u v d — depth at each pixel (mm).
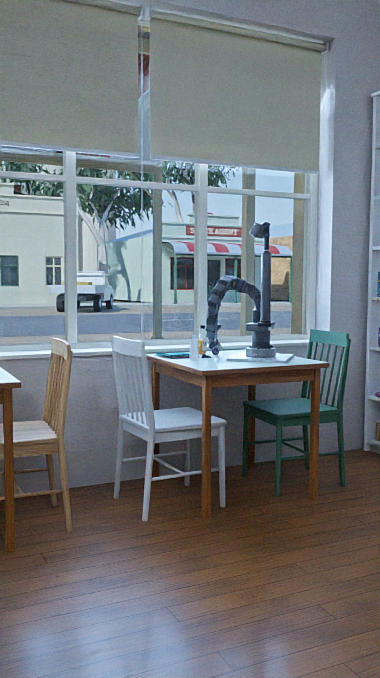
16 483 3048
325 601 2354
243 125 4048
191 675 1908
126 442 3761
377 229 4345
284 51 4141
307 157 4273
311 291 4443
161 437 3142
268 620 2220
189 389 3916
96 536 2944
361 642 2087
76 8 3550
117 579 2521
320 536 2957
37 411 3524
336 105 4217
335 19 4160
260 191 4219
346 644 2075
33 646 2056
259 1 3912
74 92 3575
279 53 4126
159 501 3417
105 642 2080
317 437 3424
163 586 2464
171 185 3945
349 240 4350
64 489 2962
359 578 2539
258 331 3466
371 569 2619
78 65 3576
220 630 2155
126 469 3771
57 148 3551
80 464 3647
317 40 4221
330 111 4252
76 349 3718
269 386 4165
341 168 4274
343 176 4286
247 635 2126
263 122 4108
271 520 3152
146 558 2713
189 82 3870
